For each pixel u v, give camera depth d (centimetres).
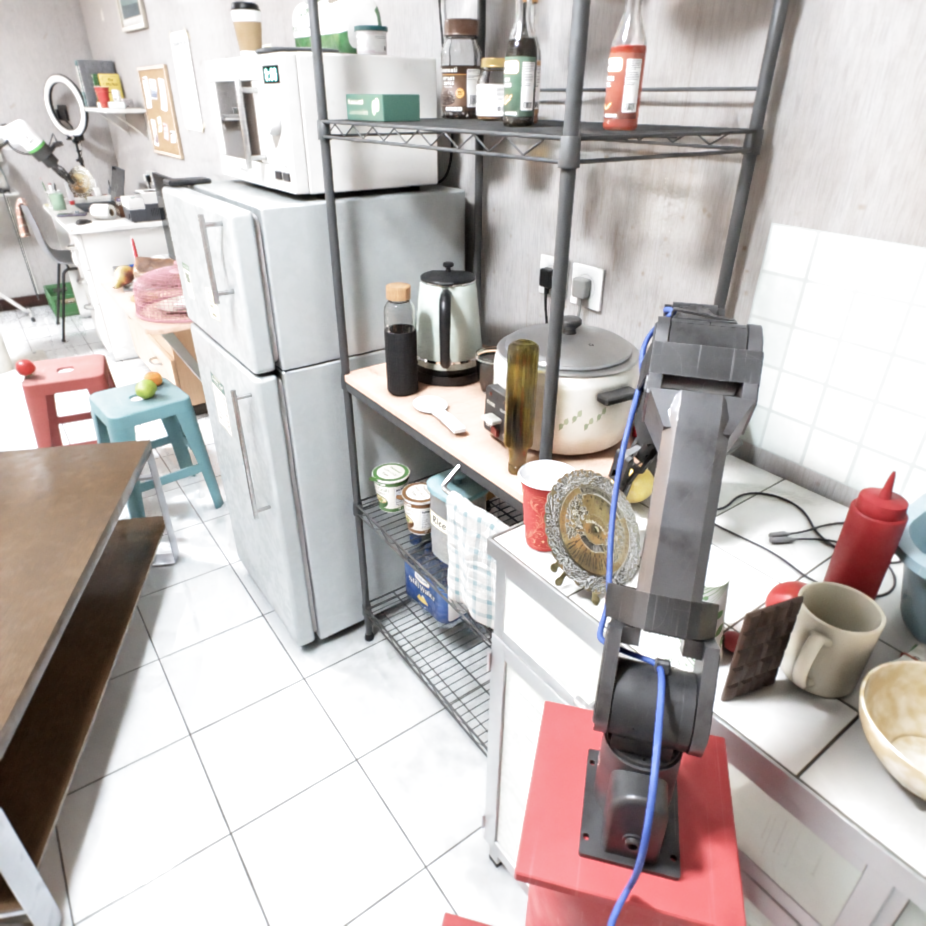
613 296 127.9
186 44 281.7
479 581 111.2
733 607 79.6
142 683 172.0
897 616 78.4
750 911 71.2
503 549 89.6
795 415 104.2
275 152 132.1
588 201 126.2
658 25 104.2
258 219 127.2
